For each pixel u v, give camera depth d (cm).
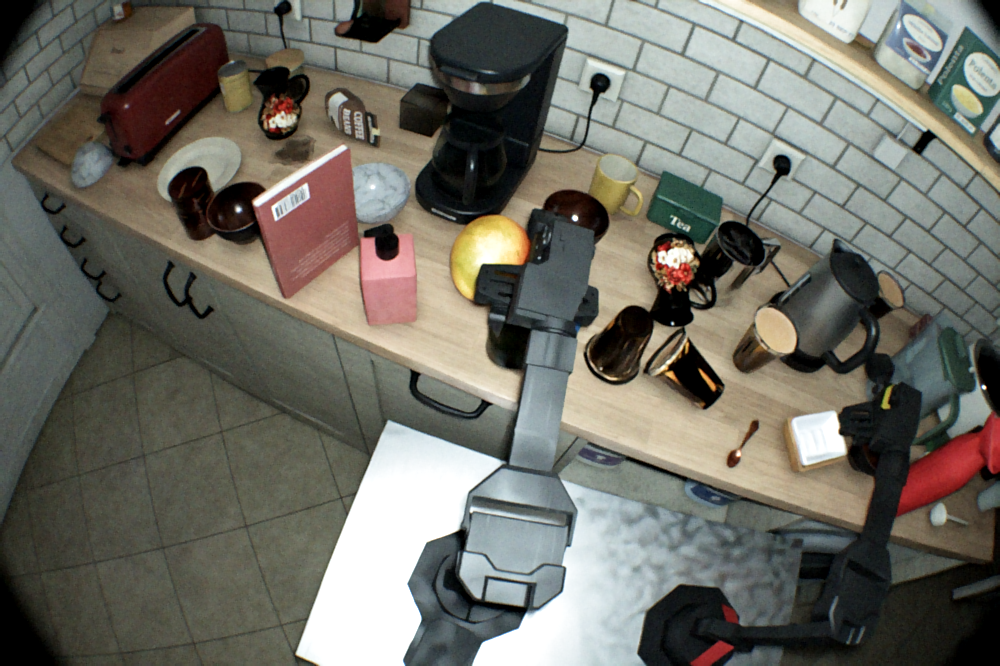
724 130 94.4
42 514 119.1
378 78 114.1
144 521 131.5
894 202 86.8
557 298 51.4
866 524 50.7
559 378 50.2
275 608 128.2
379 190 94.2
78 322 147.3
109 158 90.9
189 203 76.7
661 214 99.5
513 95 74.9
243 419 157.5
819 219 100.3
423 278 87.6
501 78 68.4
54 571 110.0
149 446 145.0
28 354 123.5
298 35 108.7
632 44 87.2
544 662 75.3
